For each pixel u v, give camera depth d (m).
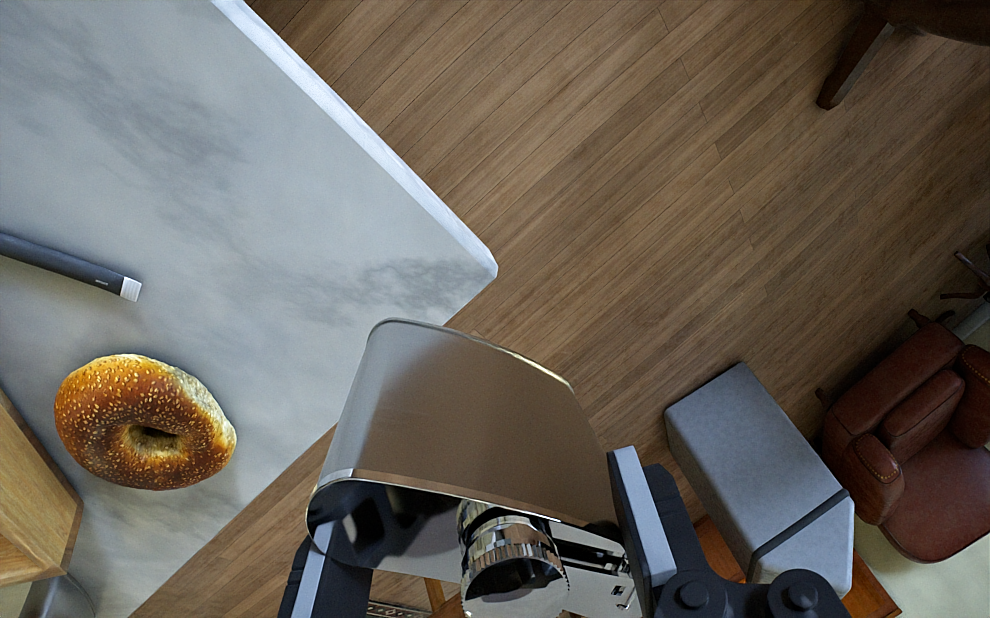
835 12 1.074
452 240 0.275
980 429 2.050
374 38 0.831
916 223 1.779
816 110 1.248
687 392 1.866
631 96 1.061
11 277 0.199
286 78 0.198
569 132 1.069
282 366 0.287
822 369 2.216
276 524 1.550
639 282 1.419
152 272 0.225
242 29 0.180
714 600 0.080
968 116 1.490
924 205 1.723
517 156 1.066
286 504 1.504
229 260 0.237
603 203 1.213
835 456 2.348
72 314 0.220
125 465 0.254
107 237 0.207
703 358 1.765
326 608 0.103
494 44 0.906
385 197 0.247
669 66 1.042
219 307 0.250
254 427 0.307
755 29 1.043
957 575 2.193
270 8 0.741
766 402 1.710
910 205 1.686
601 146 1.115
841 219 1.577
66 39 0.158
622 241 1.306
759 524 1.477
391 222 0.256
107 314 0.228
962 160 1.636
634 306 1.472
